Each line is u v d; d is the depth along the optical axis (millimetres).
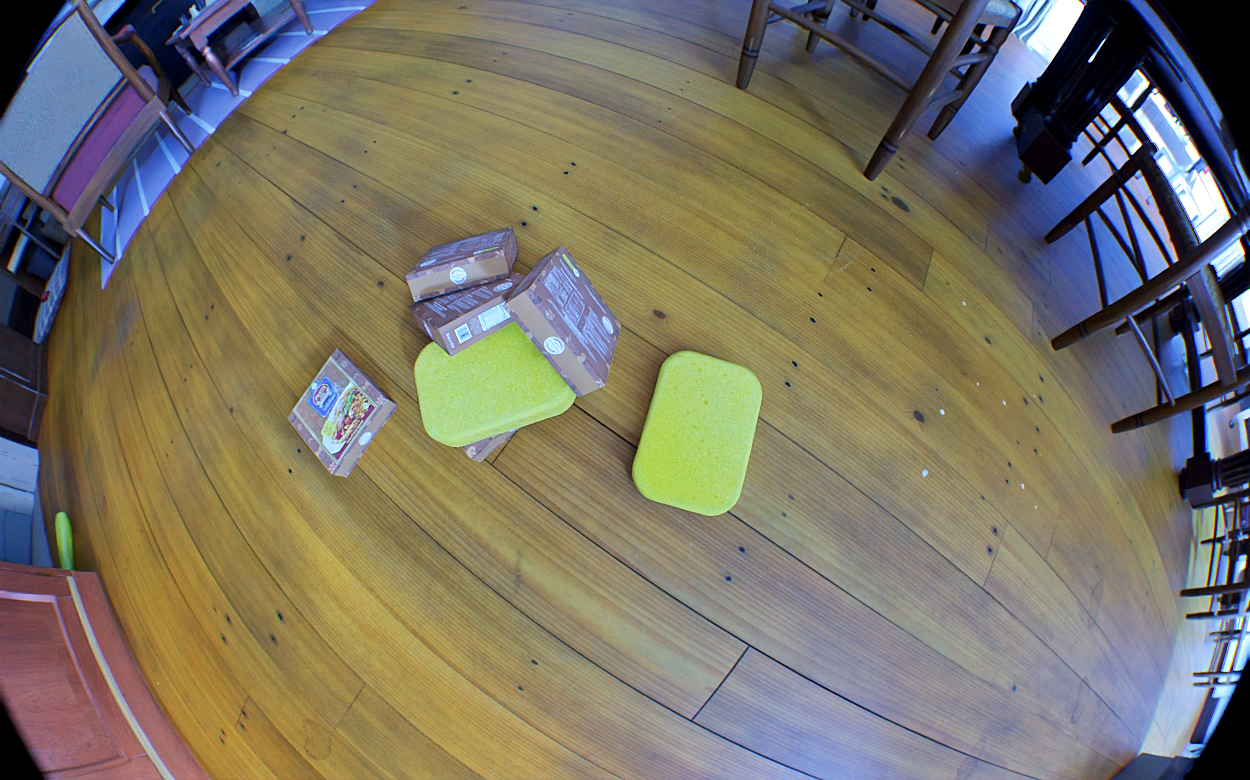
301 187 651
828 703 424
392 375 541
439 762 405
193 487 494
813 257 585
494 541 486
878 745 398
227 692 402
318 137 695
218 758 352
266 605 452
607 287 570
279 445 515
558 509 496
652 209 605
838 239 596
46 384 552
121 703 253
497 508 496
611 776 405
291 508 492
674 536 487
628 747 418
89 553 432
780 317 558
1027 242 623
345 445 478
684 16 793
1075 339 485
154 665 389
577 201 610
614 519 493
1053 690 374
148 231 683
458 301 460
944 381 535
